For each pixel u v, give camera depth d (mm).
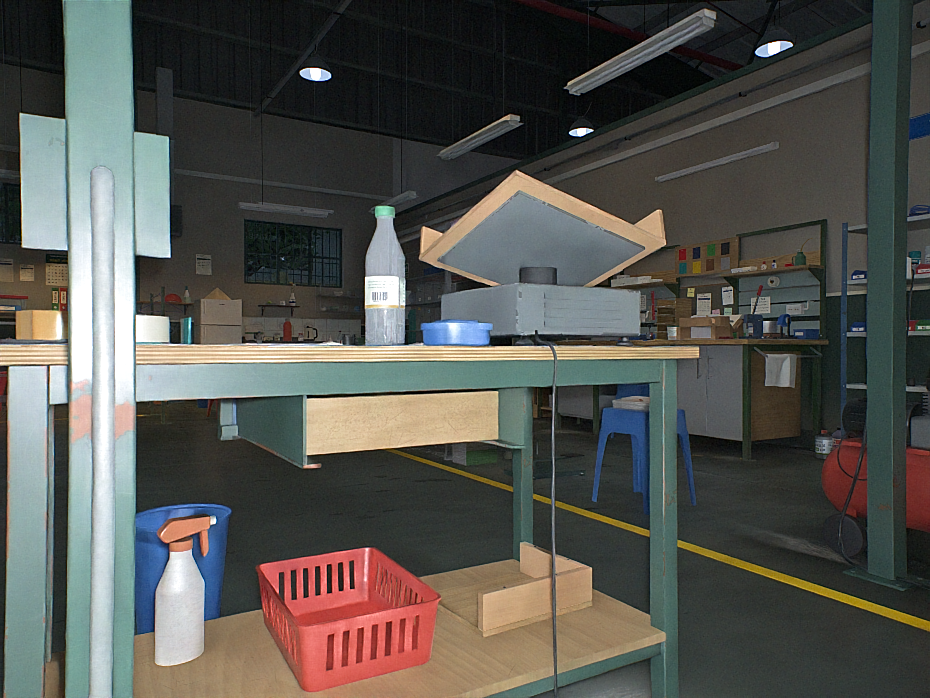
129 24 706
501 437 1288
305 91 10883
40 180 717
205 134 10017
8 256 8812
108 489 680
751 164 5497
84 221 685
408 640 1199
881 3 2224
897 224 2192
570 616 1442
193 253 9935
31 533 816
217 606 1823
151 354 852
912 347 4472
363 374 1039
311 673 1119
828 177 4952
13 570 808
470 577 1682
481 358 1104
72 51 680
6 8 8921
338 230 11156
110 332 681
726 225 5700
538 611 1416
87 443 687
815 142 5038
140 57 9700
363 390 1039
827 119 4963
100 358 675
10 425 804
